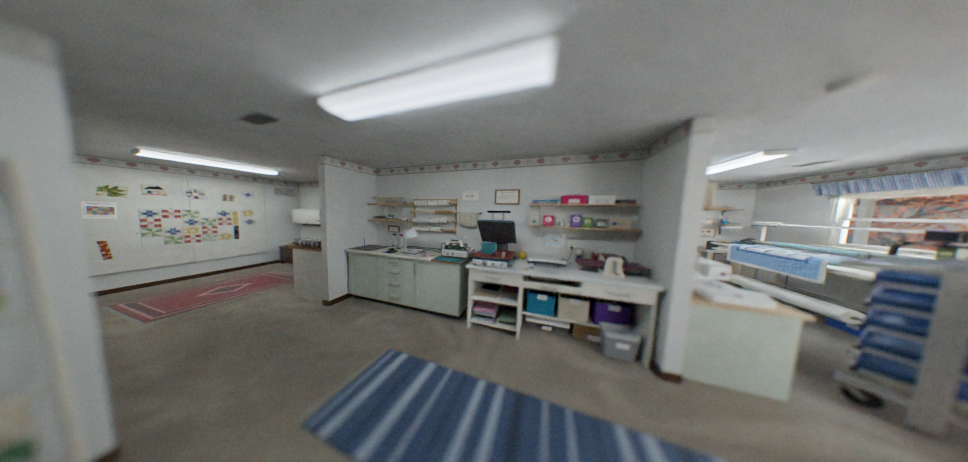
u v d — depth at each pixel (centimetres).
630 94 104.6
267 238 414.6
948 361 103.4
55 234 77.3
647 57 79.9
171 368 144.0
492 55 77.9
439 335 187.9
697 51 76.6
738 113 121.8
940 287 104.8
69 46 79.4
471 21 66.2
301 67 88.9
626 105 115.1
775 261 233.9
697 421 113.1
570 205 193.2
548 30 68.9
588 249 209.1
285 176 381.8
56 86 75.9
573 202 192.7
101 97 116.2
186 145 202.7
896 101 106.7
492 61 78.6
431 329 197.3
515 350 169.1
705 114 123.7
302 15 65.1
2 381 70.9
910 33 67.7
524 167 224.7
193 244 325.8
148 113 135.0
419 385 133.0
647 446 100.1
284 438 101.2
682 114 124.2
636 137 161.9
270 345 170.1
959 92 98.3
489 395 126.5
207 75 95.3
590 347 174.6
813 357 166.8
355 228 269.7
